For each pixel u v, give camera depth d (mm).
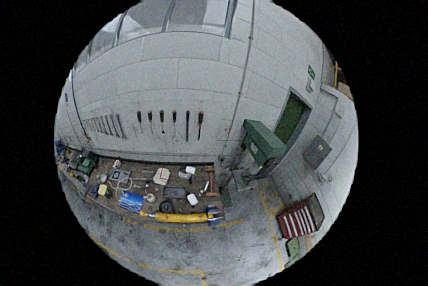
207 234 1001
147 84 538
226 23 319
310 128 1015
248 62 508
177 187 877
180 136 868
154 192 784
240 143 1074
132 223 811
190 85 615
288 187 1407
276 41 340
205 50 454
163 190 811
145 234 746
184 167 1133
